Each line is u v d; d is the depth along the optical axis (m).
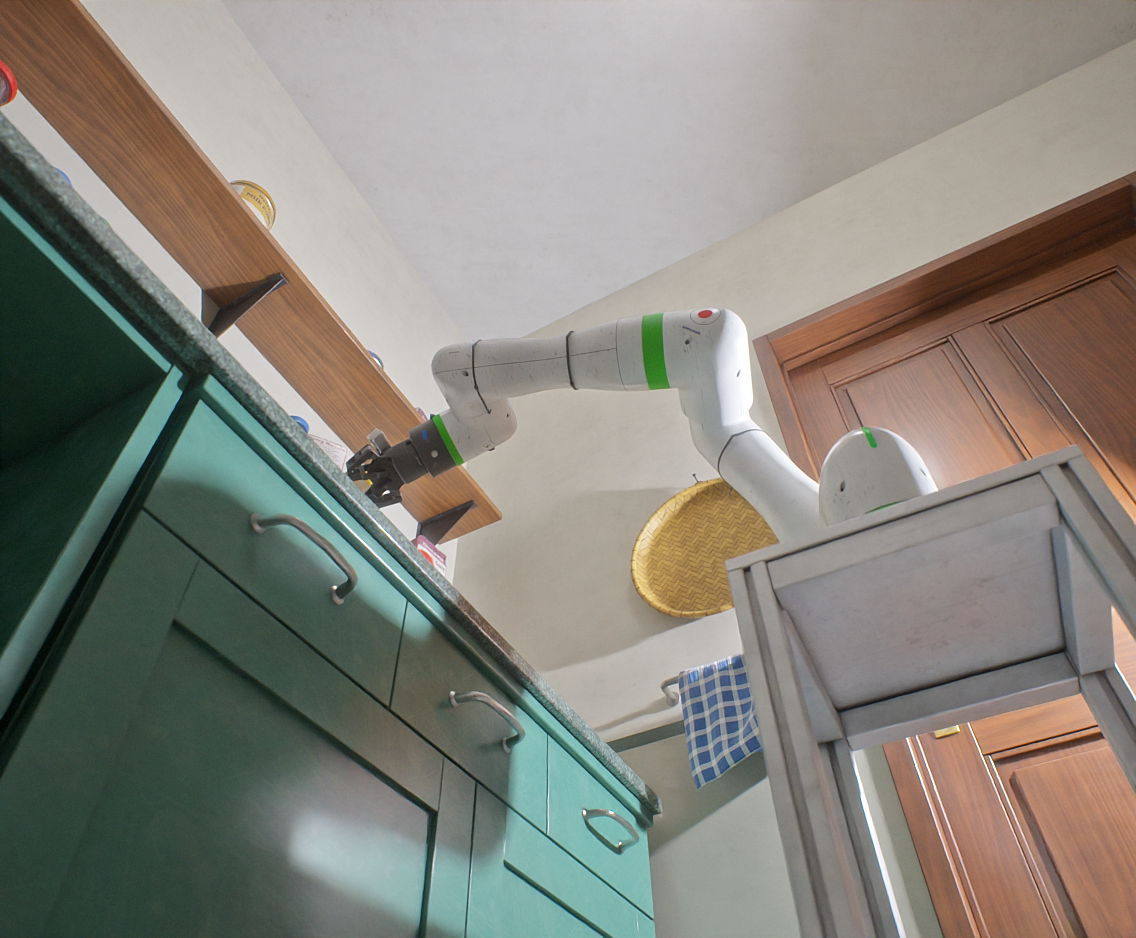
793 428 2.024
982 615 0.884
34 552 0.662
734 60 2.437
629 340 1.315
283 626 0.815
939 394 2.016
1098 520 0.693
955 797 1.391
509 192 2.700
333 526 0.953
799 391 2.271
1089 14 2.359
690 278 2.748
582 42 2.401
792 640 0.846
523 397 2.771
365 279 2.503
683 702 1.566
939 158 2.495
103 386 0.822
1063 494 0.717
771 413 2.109
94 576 0.663
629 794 1.412
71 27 1.428
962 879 1.277
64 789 0.556
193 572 0.735
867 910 0.838
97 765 0.584
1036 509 0.725
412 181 2.671
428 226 2.774
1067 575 0.793
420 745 0.946
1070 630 0.867
